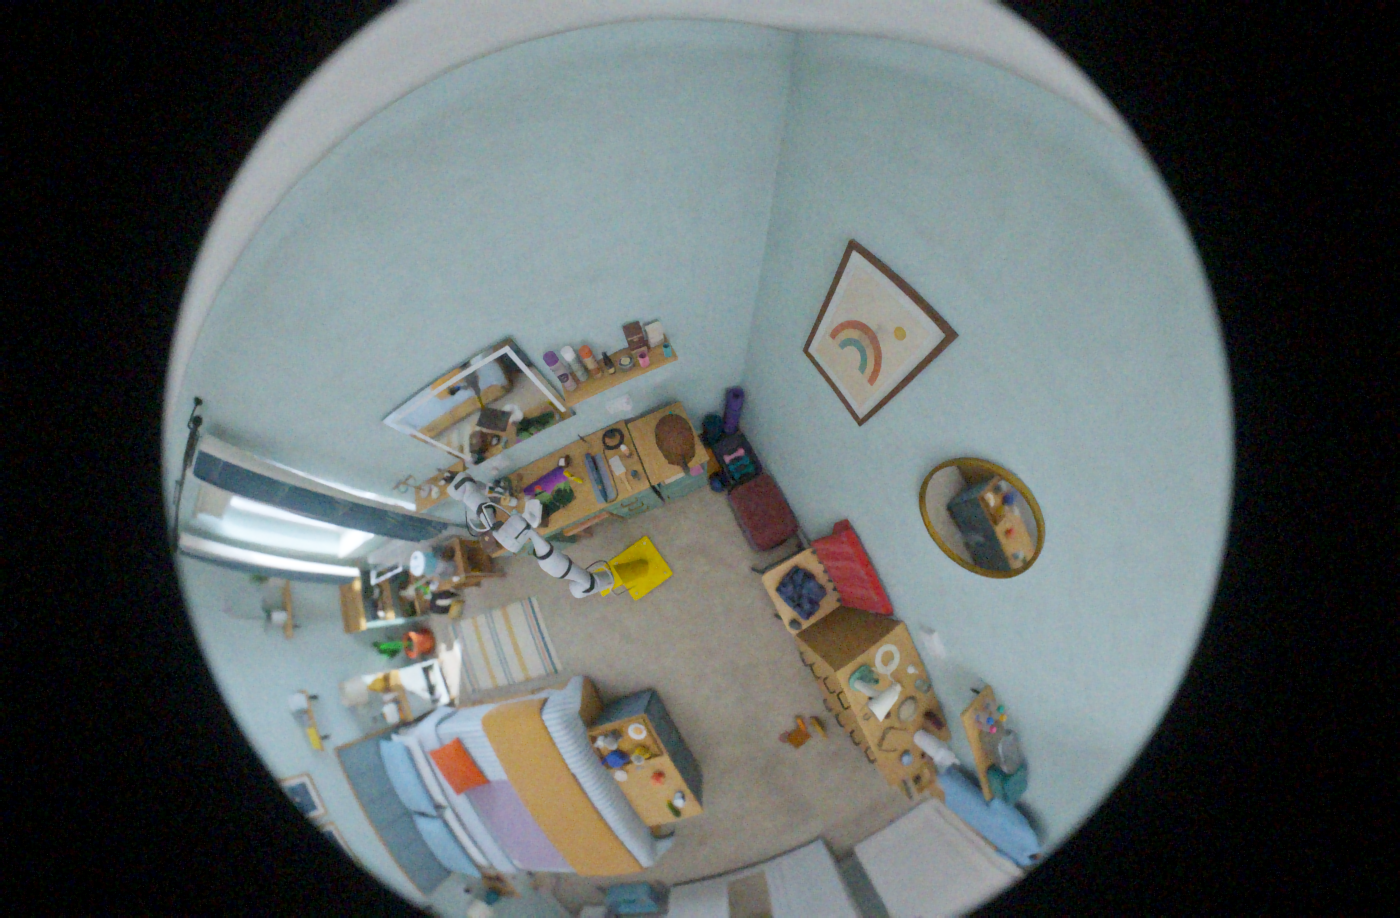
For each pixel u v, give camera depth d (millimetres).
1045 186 144
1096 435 221
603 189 552
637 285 896
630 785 1046
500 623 1823
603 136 426
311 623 776
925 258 436
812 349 993
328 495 625
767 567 1808
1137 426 141
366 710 813
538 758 975
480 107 245
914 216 401
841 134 406
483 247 525
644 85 342
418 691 1209
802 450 1470
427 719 1024
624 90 340
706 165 587
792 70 353
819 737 1434
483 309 676
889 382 707
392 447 853
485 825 672
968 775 563
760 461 2218
